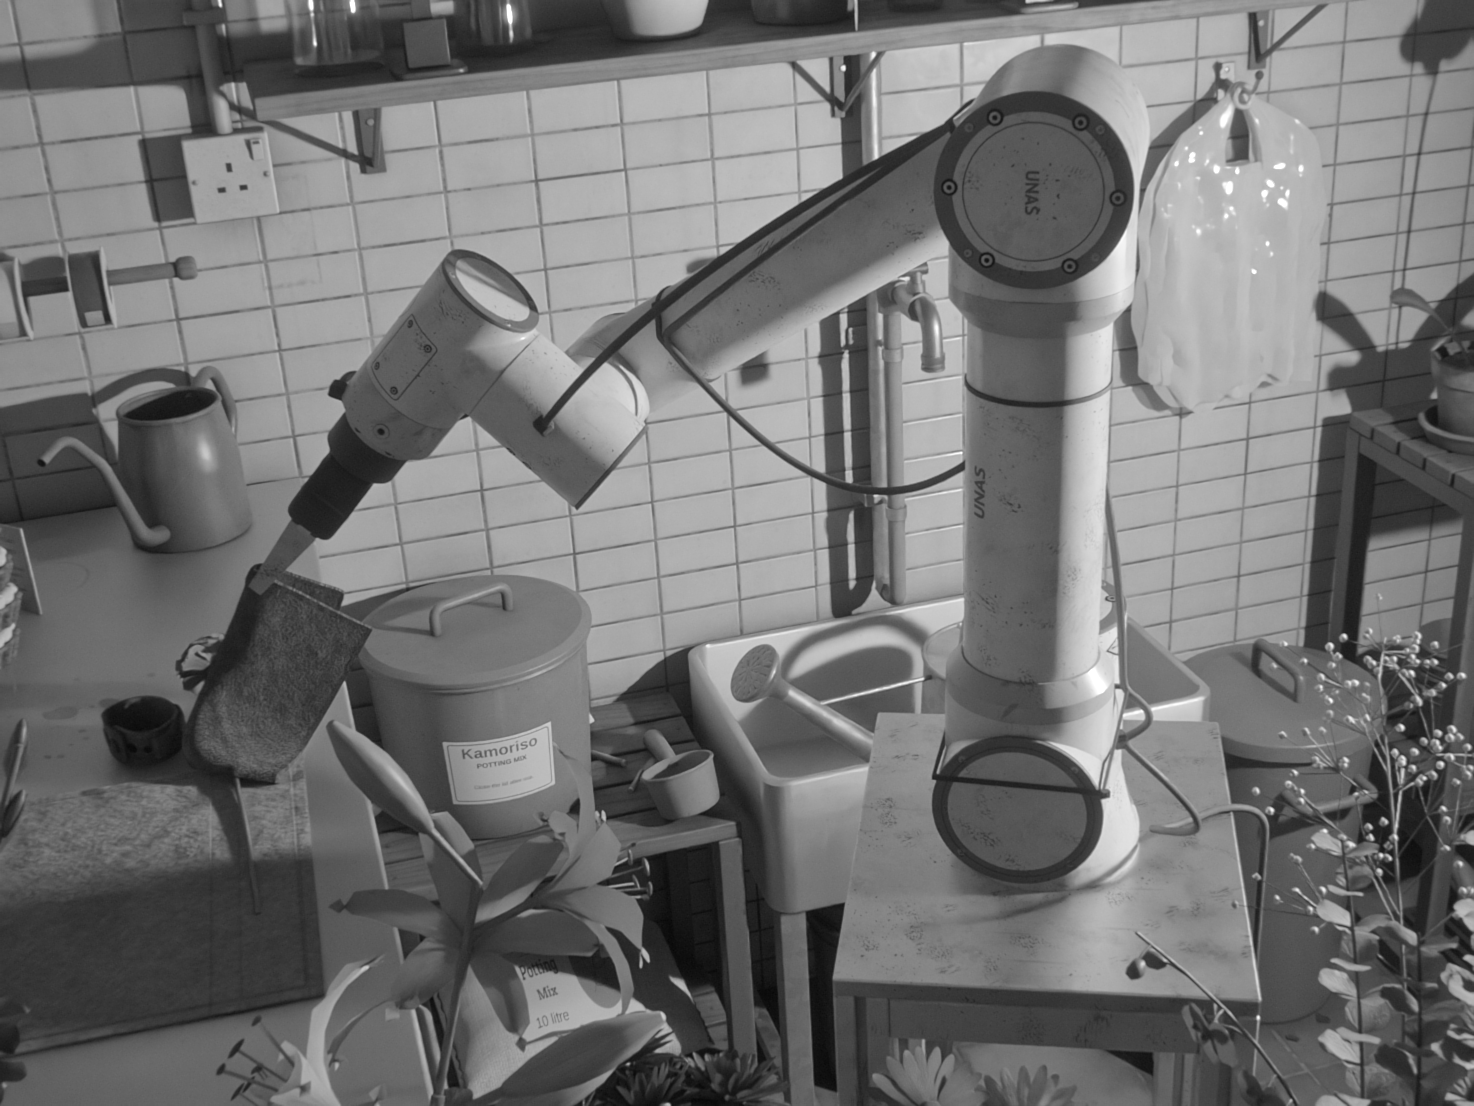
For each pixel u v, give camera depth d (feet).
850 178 3.700
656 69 5.834
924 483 4.290
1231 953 4.386
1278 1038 7.829
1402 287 7.824
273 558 4.604
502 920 3.438
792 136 6.802
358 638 4.806
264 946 4.117
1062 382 3.711
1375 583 8.415
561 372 4.240
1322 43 7.265
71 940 4.176
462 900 3.602
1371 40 7.321
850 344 7.177
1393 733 8.148
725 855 6.654
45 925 4.235
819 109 6.791
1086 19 6.176
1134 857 4.762
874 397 7.199
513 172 6.562
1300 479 8.065
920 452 7.475
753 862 6.856
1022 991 4.318
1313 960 7.784
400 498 6.923
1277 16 7.164
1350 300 7.775
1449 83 7.499
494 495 7.026
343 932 4.164
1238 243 7.255
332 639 4.799
